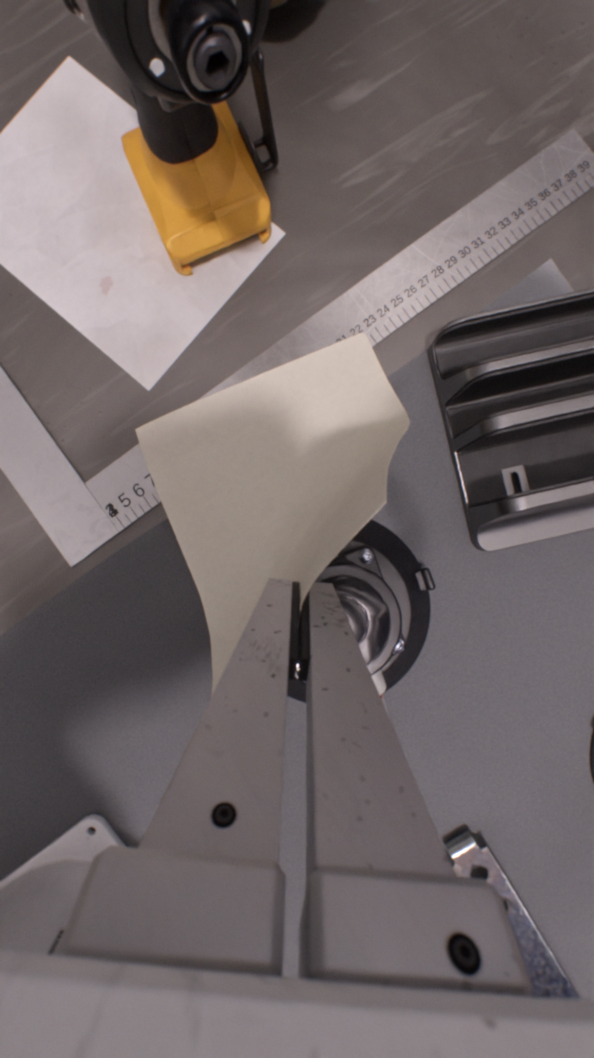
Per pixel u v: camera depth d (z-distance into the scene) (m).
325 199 0.246
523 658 0.239
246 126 0.247
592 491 0.191
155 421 0.244
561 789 0.238
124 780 0.242
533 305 0.217
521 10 0.245
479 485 0.234
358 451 0.224
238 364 0.246
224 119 0.221
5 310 0.248
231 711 0.075
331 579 0.195
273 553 0.226
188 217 0.222
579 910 0.237
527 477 0.234
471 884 0.051
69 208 0.248
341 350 0.241
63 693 0.243
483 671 0.239
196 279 0.246
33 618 0.243
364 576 0.195
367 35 0.246
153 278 0.247
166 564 0.242
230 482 0.241
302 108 0.247
